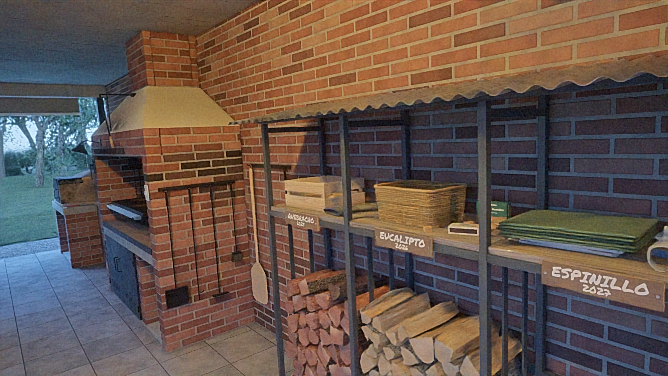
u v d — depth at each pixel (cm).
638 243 121.7
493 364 164.6
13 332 396.2
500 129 183.5
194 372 311.7
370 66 239.1
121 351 349.1
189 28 388.0
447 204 177.1
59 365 331.6
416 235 165.2
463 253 150.9
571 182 163.7
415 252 166.3
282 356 266.2
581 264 121.4
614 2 146.0
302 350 254.8
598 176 156.5
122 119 392.4
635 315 152.6
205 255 356.1
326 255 284.5
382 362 199.5
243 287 380.3
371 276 212.0
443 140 207.3
